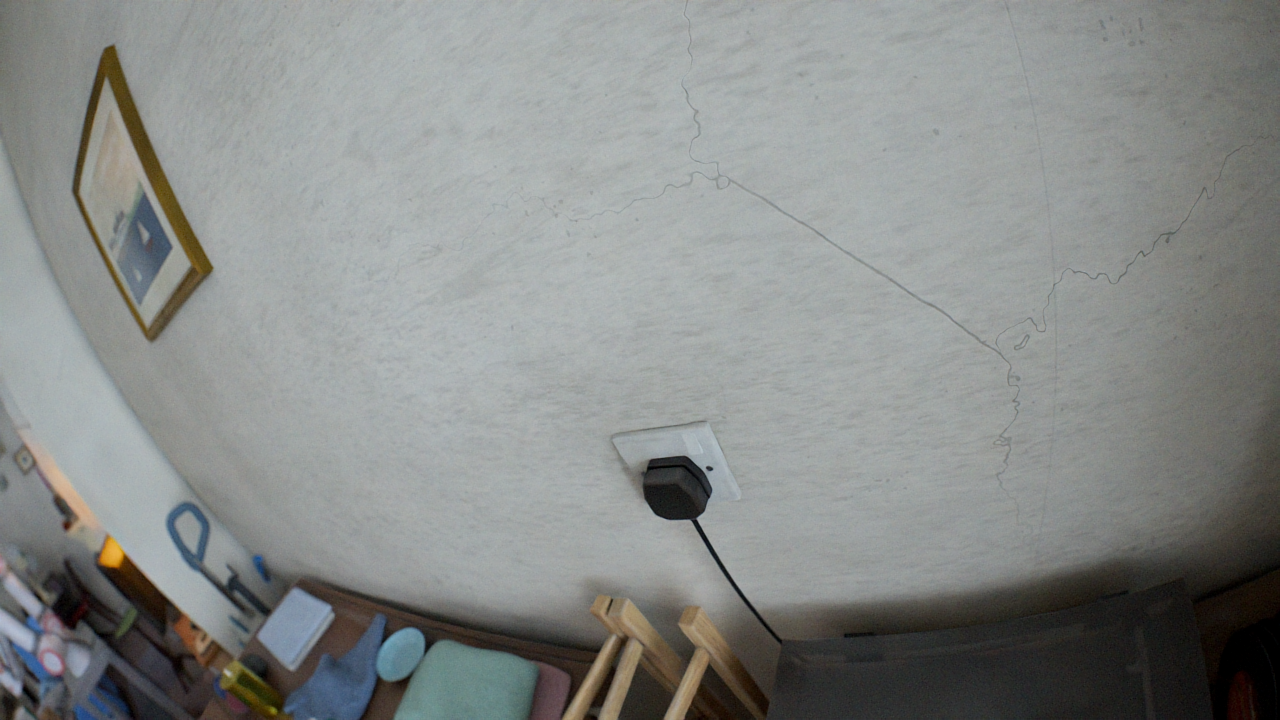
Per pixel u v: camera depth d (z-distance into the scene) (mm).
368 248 413
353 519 774
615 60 274
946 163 248
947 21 207
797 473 404
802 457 393
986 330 290
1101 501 324
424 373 479
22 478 2301
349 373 526
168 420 994
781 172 283
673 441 411
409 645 810
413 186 364
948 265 278
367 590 1017
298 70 333
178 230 482
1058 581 387
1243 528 273
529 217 349
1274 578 246
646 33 261
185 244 490
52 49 424
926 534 401
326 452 664
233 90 363
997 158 235
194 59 355
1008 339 288
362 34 303
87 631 1229
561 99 296
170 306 600
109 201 536
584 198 329
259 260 478
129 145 444
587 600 645
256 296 516
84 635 1206
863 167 266
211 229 483
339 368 529
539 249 361
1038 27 189
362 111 339
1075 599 394
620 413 425
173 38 347
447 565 734
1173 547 319
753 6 236
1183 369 244
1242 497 261
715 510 458
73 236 718
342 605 983
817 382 352
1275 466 231
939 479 365
